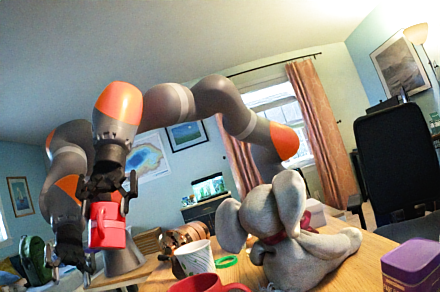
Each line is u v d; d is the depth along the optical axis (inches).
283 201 14.26
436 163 37.42
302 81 129.75
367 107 135.00
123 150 22.48
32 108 93.72
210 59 118.79
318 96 131.53
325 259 16.28
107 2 55.05
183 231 32.34
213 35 96.46
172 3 67.60
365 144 46.72
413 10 63.34
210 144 139.28
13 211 104.02
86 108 122.41
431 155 38.51
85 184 21.35
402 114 42.38
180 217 142.28
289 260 15.60
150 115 28.73
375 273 14.34
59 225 23.92
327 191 135.30
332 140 133.26
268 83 136.02
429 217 39.39
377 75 115.60
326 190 135.90
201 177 140.55
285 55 134.74
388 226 45.02
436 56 63.46
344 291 14.03
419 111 38.76
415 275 8.75
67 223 24.20
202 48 105.14
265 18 92.12
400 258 10.55
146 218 142.91
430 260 8.71
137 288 110.39
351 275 15.49
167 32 84.02
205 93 33.64
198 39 96.29
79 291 85.66
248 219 15.91
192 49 103.32
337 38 126.28
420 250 10.12
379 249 17.20
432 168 38.50
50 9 43.86
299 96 130.15
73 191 26.49
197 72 129.70
